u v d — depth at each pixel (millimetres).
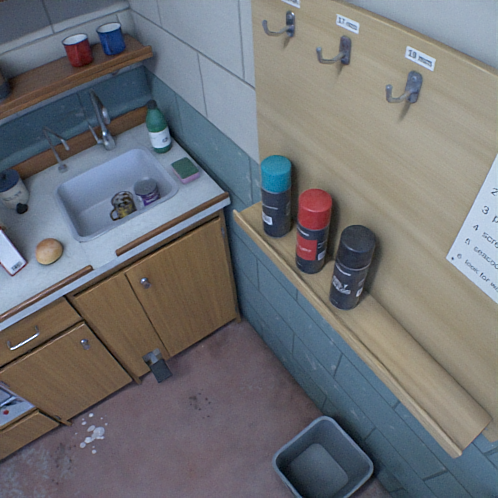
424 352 767
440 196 553
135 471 1591
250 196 1207
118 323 1417
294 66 684
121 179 1532
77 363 1418
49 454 1631
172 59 1184
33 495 1521
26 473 1577
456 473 936
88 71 1126
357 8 509
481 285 558
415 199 601
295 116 764
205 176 1368
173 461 1617
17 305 1054
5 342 1129
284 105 776
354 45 542
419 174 567
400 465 1242
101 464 1608
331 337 1213
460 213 535
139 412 1754
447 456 936
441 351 726
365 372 1124
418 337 773
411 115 524
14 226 1270
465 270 574
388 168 619
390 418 1129
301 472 1571
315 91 673
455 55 420
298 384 1817
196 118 1262
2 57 1130
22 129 1323
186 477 1575
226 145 1168
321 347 1329
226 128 1109
